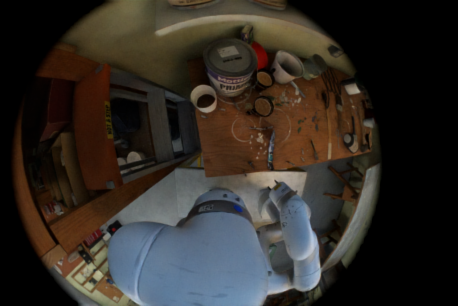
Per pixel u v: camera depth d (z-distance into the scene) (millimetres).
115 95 351
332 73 259
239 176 575
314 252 140
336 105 316
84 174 261
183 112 768
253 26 219
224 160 531
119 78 284
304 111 396
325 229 1223
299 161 453
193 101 440
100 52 230
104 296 1431
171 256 53
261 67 344
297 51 288
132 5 90
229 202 111
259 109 391
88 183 266
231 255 53
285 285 158
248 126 477
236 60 266
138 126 673
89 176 261
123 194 398
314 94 355
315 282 82
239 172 528
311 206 1241
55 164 281
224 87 373
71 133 258
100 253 2384
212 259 51
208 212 100
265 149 482
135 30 202
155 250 56
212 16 101
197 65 455
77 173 277
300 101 390
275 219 390
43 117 175
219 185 605
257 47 276
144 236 64
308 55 278
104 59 280
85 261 1550
